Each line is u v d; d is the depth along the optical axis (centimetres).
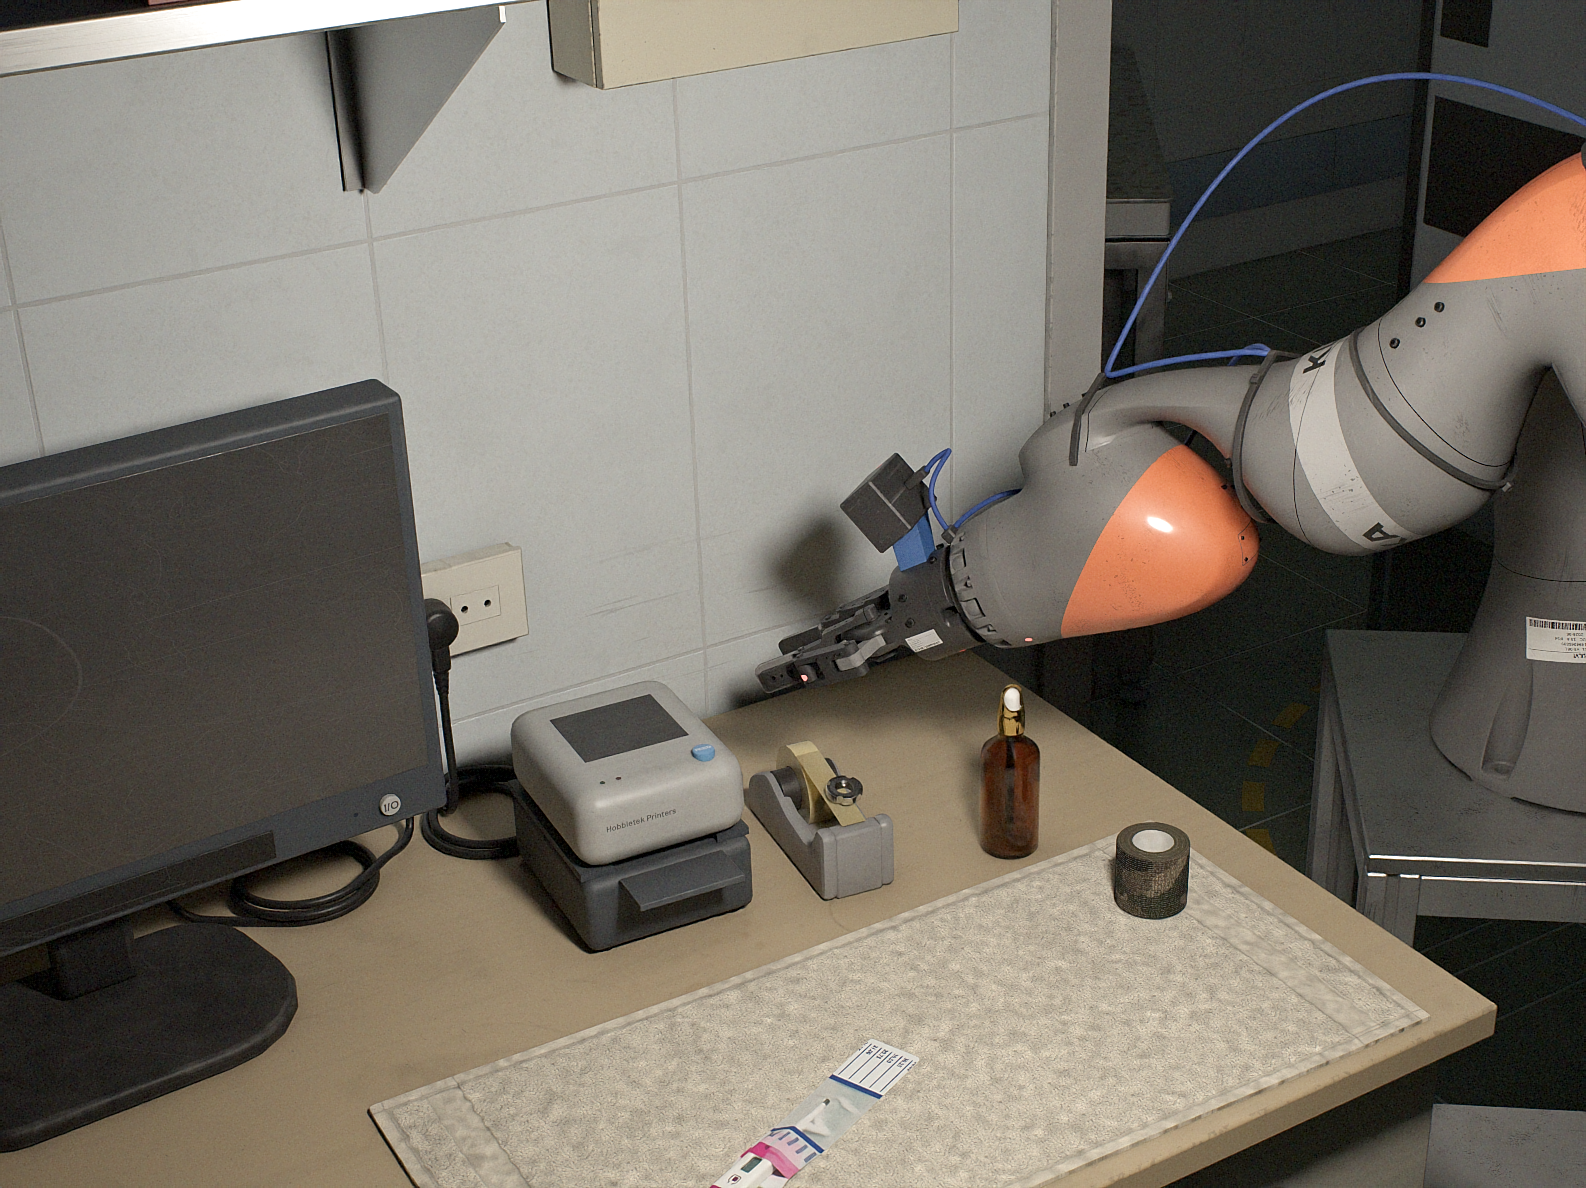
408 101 147.2
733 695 193.4
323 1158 142.2
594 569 181.4
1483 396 134.2
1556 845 172.1
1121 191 311.0
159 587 143.0
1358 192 543.8
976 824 175.2
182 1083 148.5
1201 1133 141.8
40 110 146.5
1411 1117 157.6
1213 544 149.9
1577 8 284.0
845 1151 140.7
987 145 185.9
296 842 155.5
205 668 146.8
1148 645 337.4
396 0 124.4
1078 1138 141.1
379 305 163.6
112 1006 154.6
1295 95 522.2
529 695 182.7
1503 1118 216.8
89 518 138.8
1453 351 133.3
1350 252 537.5
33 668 140.2
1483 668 180.6
